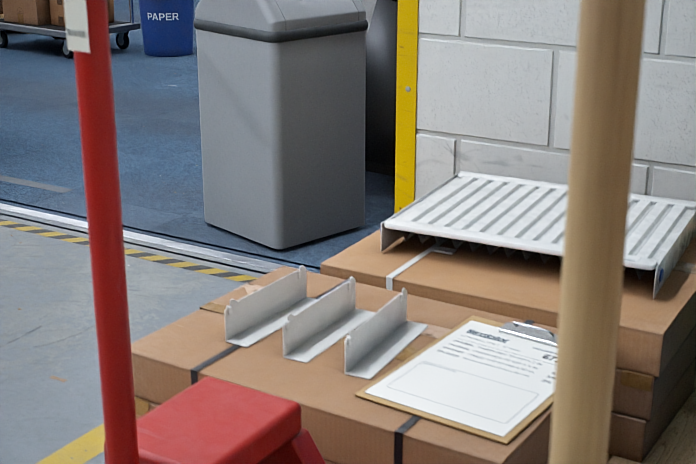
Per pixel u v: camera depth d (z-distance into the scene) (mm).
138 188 3717
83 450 2071
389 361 1588
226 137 3149
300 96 3005
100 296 1032
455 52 2478
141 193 3662
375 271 1938
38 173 3892
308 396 1488
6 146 4257
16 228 3312
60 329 2604
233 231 3228
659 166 2311
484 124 2490
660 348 1693
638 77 400
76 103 5005
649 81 2268
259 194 3092
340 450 1455
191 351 1624
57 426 2159
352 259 1997
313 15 2972
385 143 3606
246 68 3008
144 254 3096
